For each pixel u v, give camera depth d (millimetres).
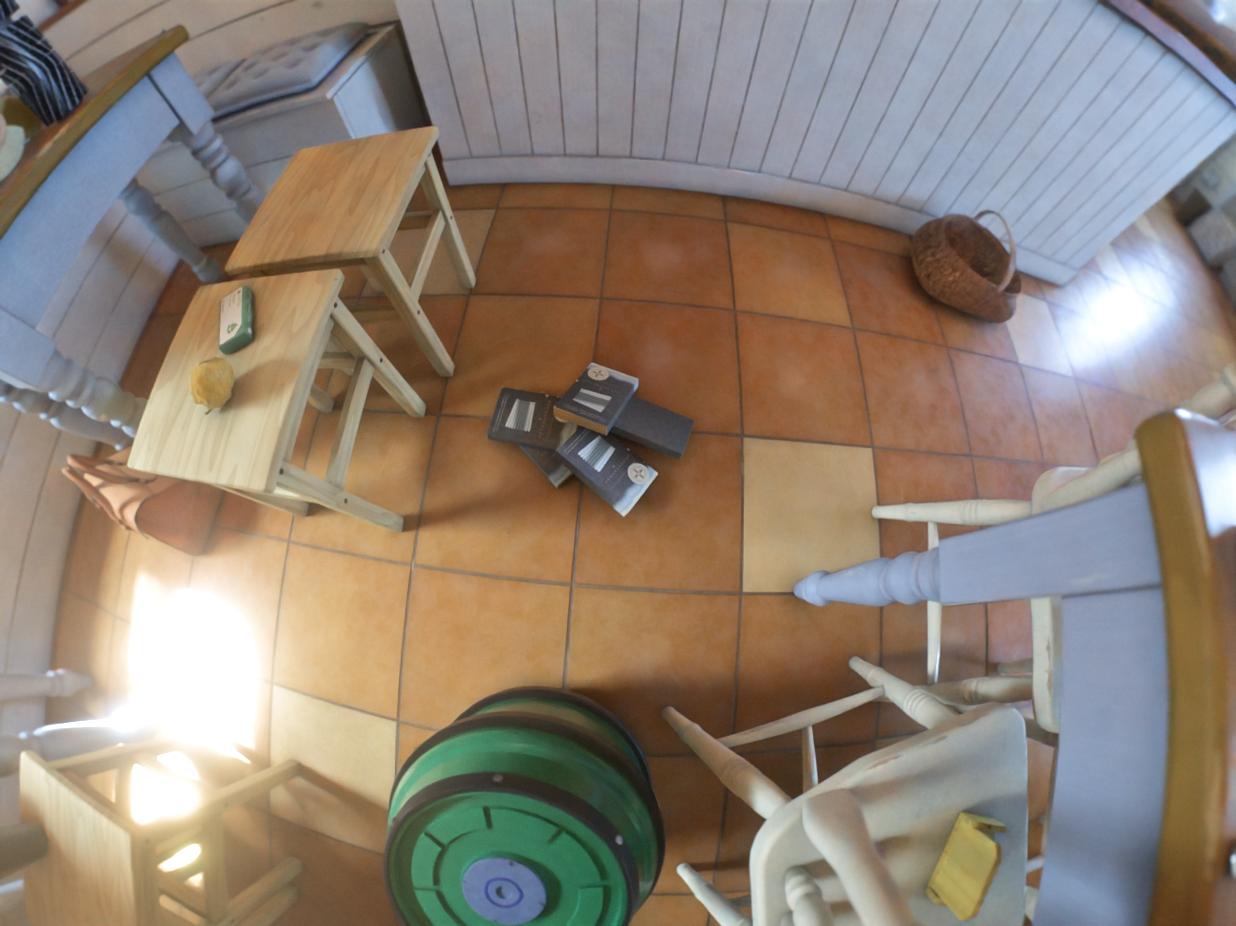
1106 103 546
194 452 444
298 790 661
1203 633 104
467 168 1141
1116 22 378
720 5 661
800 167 1057
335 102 762
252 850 592
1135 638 163
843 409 967
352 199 588
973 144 820
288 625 785
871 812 325
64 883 211
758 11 659
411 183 610
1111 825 131
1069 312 1133
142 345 1035
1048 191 855
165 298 1100
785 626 811
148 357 1017
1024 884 267
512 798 360
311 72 699
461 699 757
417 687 761
